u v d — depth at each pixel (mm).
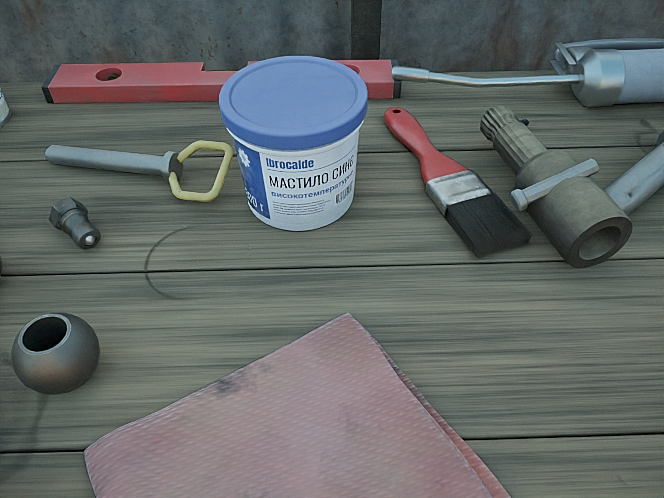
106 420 400
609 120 638
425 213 539
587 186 476
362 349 427
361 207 545
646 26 1125
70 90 660
